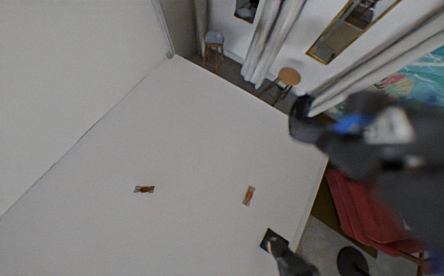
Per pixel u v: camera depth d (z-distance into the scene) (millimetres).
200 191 436
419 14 687
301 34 1125
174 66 605
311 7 940
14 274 333
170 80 577
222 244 389
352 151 149
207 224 405
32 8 231
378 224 883
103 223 388
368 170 131
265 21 979
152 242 380
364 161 134
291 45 1253
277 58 1458
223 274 364
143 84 563
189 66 609
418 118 95
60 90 342
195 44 1788
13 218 376
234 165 470
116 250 368
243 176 459
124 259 362
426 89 903
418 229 92
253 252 386
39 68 284
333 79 1273
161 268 361
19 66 257
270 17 928
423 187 90
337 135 175
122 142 475
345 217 1121
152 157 464
